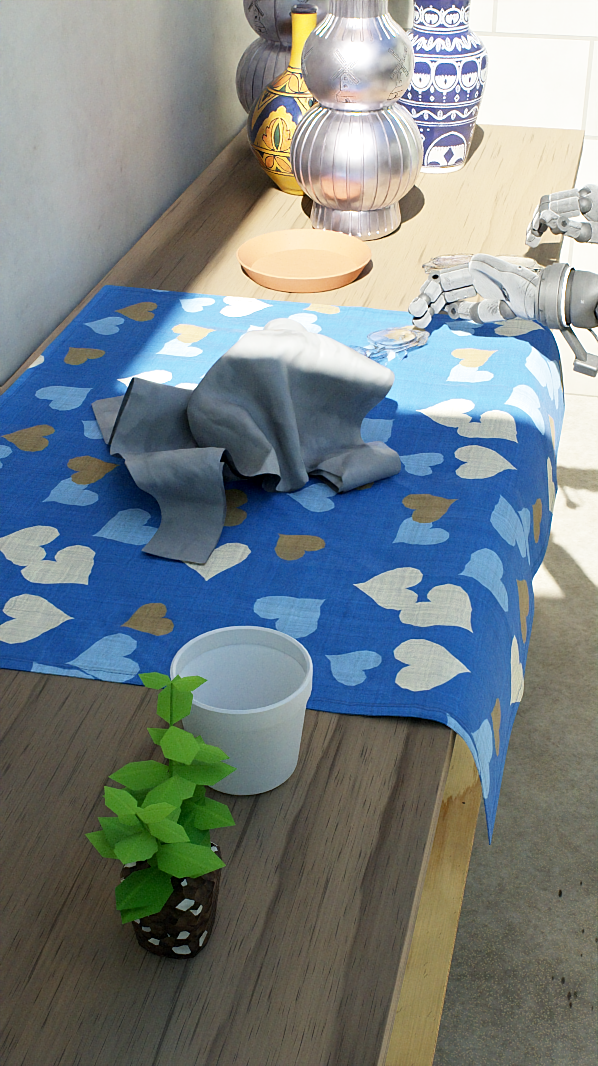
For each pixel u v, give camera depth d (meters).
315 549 1.140
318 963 0.781
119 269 1.666
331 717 0.961
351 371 1.237
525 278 1.361
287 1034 0.741
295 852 0.854
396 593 1.083
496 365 1.418
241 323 1.526
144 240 1.748
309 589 1.091
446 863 1.684
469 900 1.922
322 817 0.879
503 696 1.071
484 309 1.426
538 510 1.288
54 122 1.478
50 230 1.502
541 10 2.795
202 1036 0.741
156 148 1.805
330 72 1.614
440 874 1.669
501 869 1.971
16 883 0.834
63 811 0.886
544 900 1.921
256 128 1.824
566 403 3.188
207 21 1.952
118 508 1.197
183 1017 0.751
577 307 1.341
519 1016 1.758
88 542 1.151
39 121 1.441
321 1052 0.731
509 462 1.256
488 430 1.303
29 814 0.884
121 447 1.231
